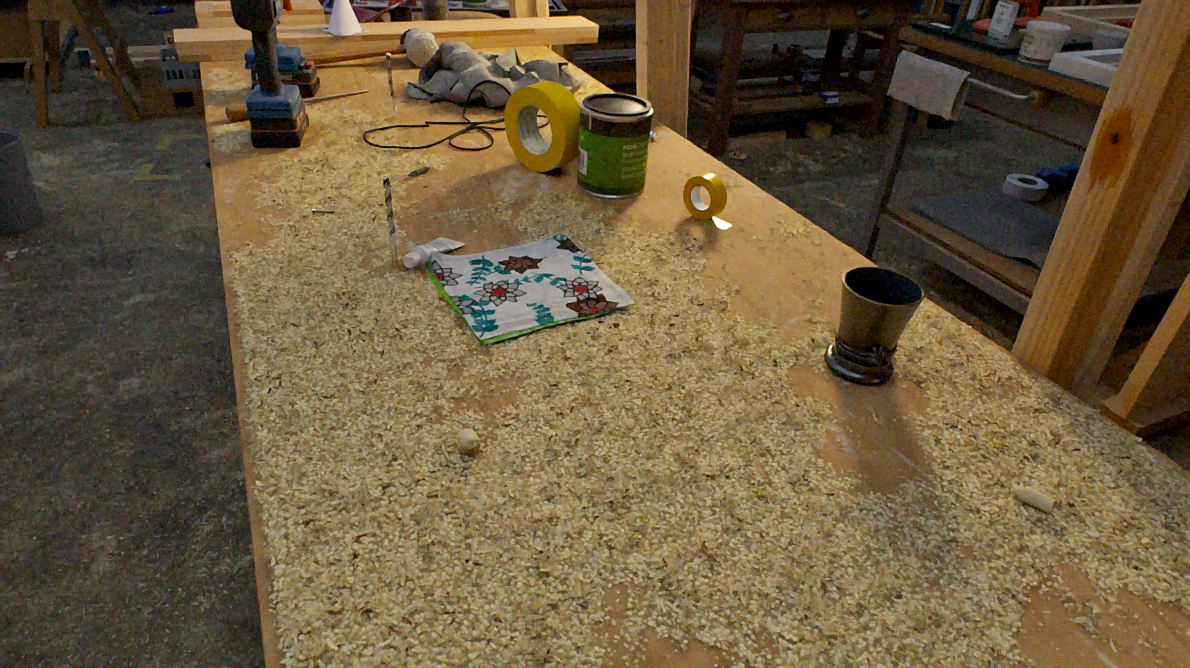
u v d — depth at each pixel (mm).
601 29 4361
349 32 1724
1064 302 780
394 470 647
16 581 1546
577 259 968
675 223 1096
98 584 1551
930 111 2420
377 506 611
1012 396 792
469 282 914
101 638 1453
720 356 816
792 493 652
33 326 2283
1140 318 2730
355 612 527
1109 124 686
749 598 557
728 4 3527
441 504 614
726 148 3963
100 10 3945
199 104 3878
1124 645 545
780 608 553
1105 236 725
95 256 2651
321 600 533
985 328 2602
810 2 3628
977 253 2591
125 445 1888
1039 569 599
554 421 712
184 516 1712
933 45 2437
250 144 1252
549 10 2560
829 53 4358
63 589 1537
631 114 1086
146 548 1633
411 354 787
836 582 575
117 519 1694
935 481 677
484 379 762
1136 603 579
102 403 2013
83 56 4394
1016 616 558
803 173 3733
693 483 653
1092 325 811
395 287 899
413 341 807
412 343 802
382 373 757
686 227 1087
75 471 1806
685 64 1483
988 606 567
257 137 1230
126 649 1437
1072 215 745
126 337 2265
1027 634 549
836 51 4330
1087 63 2045
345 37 1728
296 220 1027
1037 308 812
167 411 2002
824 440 715
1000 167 3978
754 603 555
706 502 637
